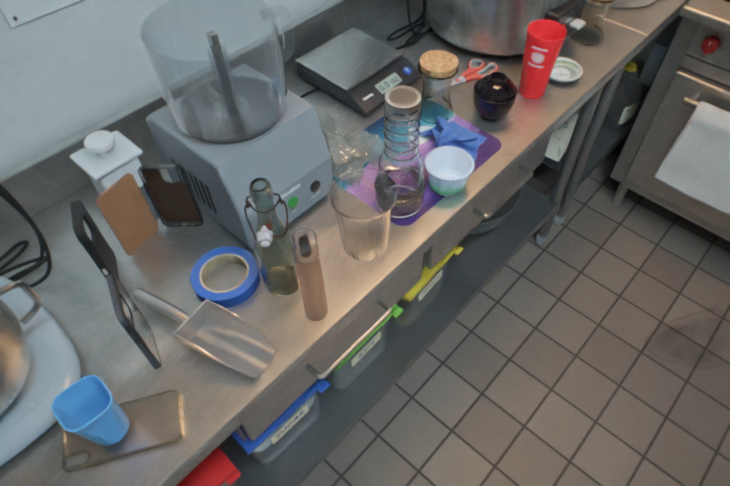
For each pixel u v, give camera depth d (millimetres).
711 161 1720
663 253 2127
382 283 965
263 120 903
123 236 942
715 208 1807
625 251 2130
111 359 853
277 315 907
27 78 936
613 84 1671
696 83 1684
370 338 1411
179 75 1162
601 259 2104
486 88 1159
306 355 879
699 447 1660
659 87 1822
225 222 978
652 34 1495
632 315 1949
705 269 2081
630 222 2224
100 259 871
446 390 1761
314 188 1013
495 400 1743
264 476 1352
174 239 1004
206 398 816
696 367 1826
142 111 1092
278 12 1276
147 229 988
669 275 2061
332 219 1041
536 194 1971
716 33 1588
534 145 1211
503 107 1170
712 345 1879
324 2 1371
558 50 1183
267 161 906
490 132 1207
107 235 1007
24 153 1000
